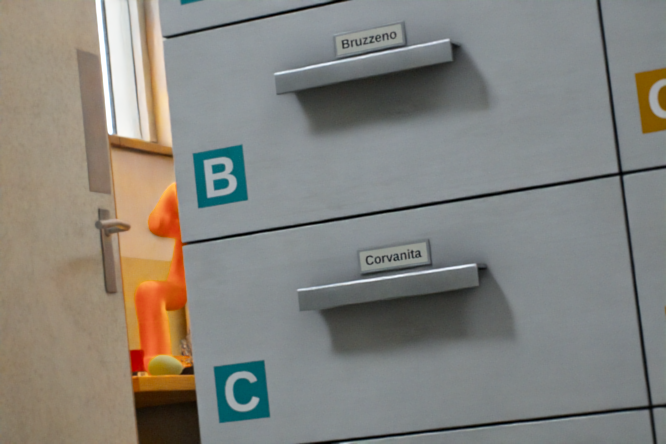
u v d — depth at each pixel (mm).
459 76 1946
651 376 1841
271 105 2034
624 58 1875
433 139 1953
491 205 1922
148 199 5549
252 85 2045
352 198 1986
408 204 1960
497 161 1923
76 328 3729
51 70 3788
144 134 5808
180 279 5044
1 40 3626
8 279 3523
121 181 5421
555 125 1900
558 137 1898
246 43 2052
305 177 2011
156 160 5629
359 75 1958
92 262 3827
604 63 1884
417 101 1964
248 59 2049
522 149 1913
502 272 1912
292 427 1996
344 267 1985
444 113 1950
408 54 1937
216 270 2047
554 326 1885
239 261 2036
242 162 2043
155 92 5855
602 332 1865
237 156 2046
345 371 1976
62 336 3674
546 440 1881
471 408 1915
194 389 4211
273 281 2018
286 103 2026
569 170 1891
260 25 2046
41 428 3553
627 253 1860
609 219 1870
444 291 1904
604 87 1882
